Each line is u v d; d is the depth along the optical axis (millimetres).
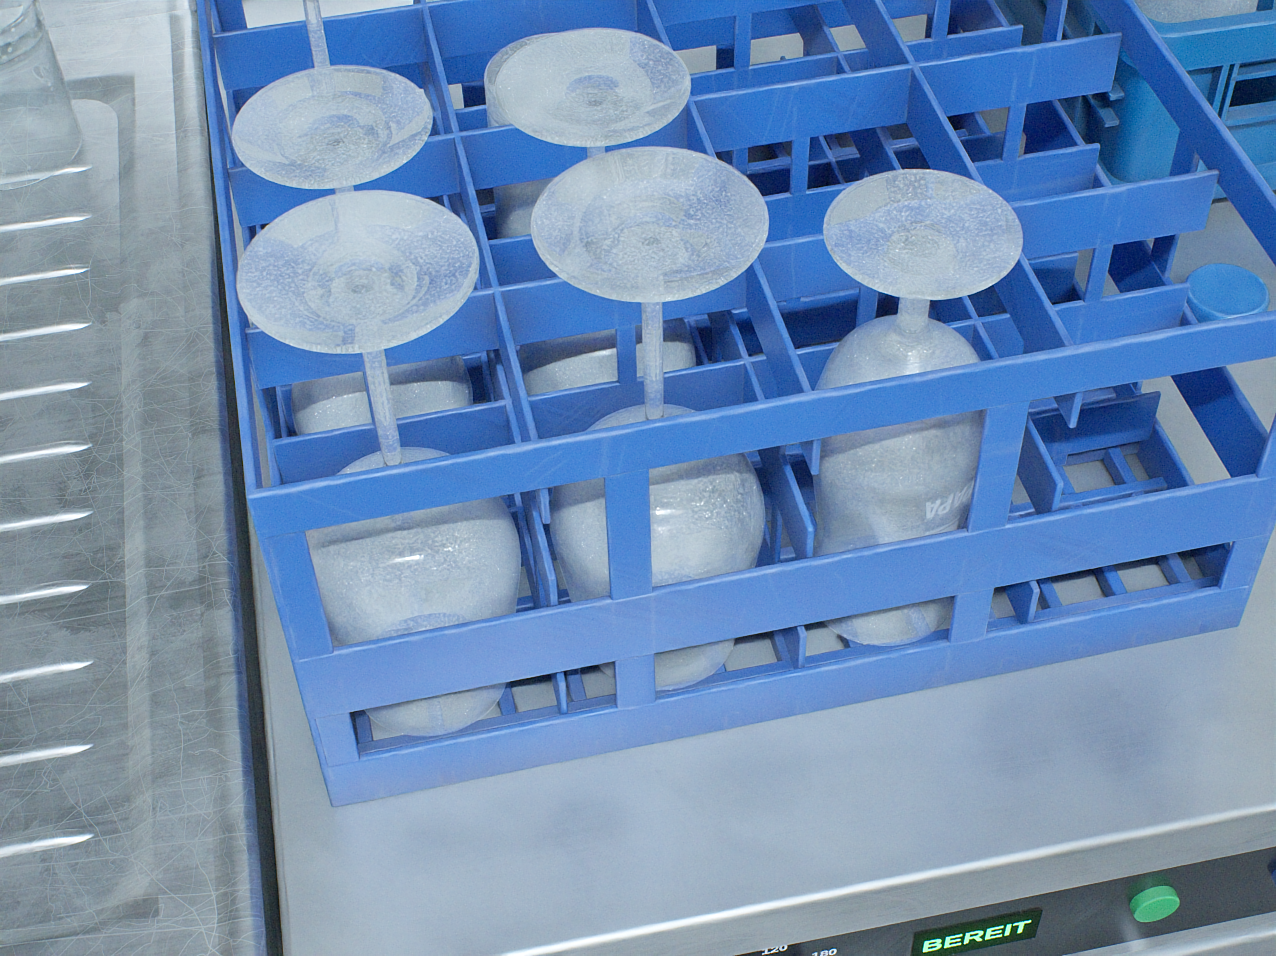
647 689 729
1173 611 771
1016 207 716
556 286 694
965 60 784
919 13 1001
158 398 904
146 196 1012
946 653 757
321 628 658
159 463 874
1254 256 956
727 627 710
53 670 799
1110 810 732
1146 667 779
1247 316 648
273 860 775
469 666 692
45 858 737
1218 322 646
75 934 706
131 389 913
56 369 929
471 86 972
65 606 825
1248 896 857
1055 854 722
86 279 976
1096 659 783
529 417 644
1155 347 646
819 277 720
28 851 739
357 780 730
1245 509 729
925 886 719
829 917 721
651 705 737
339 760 719
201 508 853
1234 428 755
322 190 759
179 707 778
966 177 736
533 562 762
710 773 749
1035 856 721
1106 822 729
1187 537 734
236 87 829
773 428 632
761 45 1094
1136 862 740
